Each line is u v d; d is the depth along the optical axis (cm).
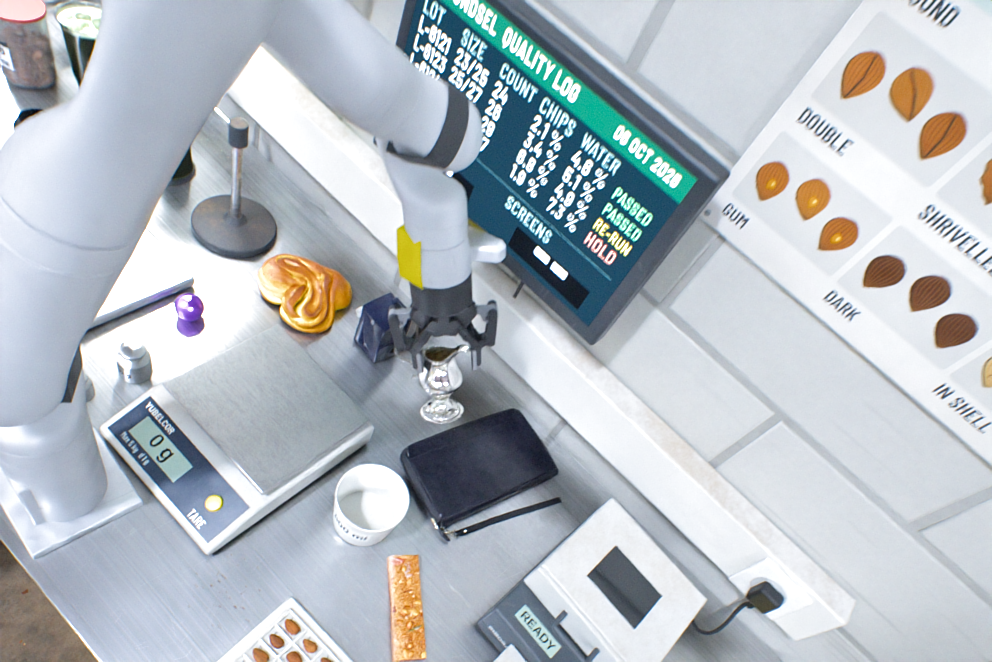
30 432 63.0
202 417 85.5
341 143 103.5
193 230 108.9
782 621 93.5
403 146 61.4
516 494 104.1
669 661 97.6
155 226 107.9
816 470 83.6
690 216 68.2
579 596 82.6
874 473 78.8
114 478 82.7
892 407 73.4
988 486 71.1
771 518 92.1
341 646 82.6
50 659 145.3
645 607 85.0
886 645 90.5
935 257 62.6
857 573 87.5
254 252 110.9
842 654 96.5
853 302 69.5
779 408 82.7
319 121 104.6
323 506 91.8
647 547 90.4
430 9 75.6
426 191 66.3
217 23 32.9
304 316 104.2
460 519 98.2
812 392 78.6
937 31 54.3
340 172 106.1
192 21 32.2
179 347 97.4
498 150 79.5
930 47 55.1
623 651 80.6
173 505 82.3
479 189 84.6
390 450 100.5
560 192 76.8
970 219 59.4
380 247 118.1
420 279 72.5
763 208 70.6
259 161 124.6
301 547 87.6
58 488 71.4
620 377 97.0
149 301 98.4
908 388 70.4
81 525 78.4
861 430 77.1
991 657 81.1
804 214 68.2
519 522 101.5
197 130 40.0
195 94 36.5
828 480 83.3
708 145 71.9
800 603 88.3
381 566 90.1
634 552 89.2
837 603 87.7
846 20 58.6
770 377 81.2
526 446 106.7
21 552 76.0
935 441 72.3
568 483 108.9
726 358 83.8
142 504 83.2
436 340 115.8
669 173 67.1
